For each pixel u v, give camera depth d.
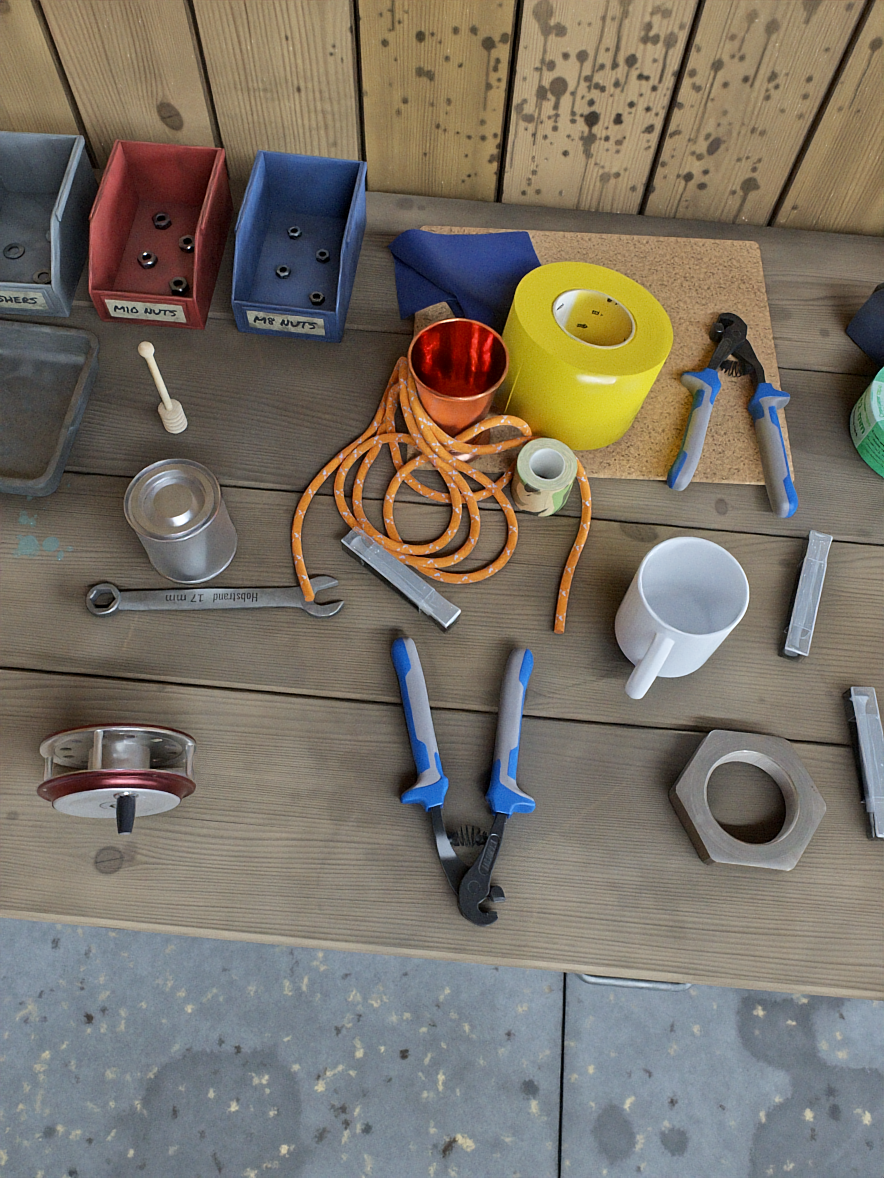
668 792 0.706
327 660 0.743
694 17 0.790
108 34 0.835
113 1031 1.398
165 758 0.681
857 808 0.705
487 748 0.716
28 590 0.761
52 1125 1.343
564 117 0.873
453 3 0.784
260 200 0.888
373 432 0.828
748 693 0.741
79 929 1.457
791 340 0.894
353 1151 1.341
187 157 0.887
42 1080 1.367
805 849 0.691
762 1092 1.388
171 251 0.914
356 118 0.895
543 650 0.752
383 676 0.739
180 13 0.811
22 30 0.838
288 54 0.839
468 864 0.680
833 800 0.707
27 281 0.893
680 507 0.812
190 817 0.688
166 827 0.684
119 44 0.843
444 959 0.680
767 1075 1.398
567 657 0.750
